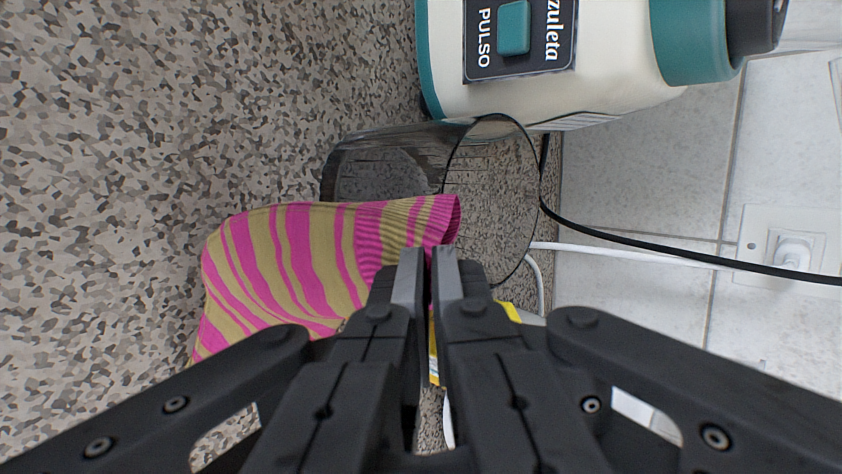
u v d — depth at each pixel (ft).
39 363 0.494
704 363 0.184
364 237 0.417
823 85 0.952
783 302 1.070
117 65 0.510
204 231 0.611
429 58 0.790
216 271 0.509
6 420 0.480
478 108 0.790
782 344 1.086
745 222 1.094
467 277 0.333
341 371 0.174
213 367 0.214
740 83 1.056
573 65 0.637
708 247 1.167
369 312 0.247
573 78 0.674
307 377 0.173
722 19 0.575
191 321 0.615
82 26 0.481
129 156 0.531
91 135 0.501
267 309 0.519
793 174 1.014
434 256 0.349
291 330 0.244
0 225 0.454
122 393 0.562
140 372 0.574
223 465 0.231
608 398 0.222
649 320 1.314
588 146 1.357
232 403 0.197
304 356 0.229
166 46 0.544
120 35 0.508
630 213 1.300
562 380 0.218
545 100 0.732
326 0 0.703
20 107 0.453
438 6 0.754
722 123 1.096
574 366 0.212
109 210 0.524
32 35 0.452
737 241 1.117
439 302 0.272
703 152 1.137
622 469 0.207
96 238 0.518
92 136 0.501
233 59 0.607
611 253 1.034
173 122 0.562
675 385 0.172
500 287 1.257
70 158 0.489
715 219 1.144
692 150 1.154
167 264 0.581
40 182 0.473
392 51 0.824
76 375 0.522
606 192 1.341
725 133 1.095
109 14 0.497
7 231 0.459
